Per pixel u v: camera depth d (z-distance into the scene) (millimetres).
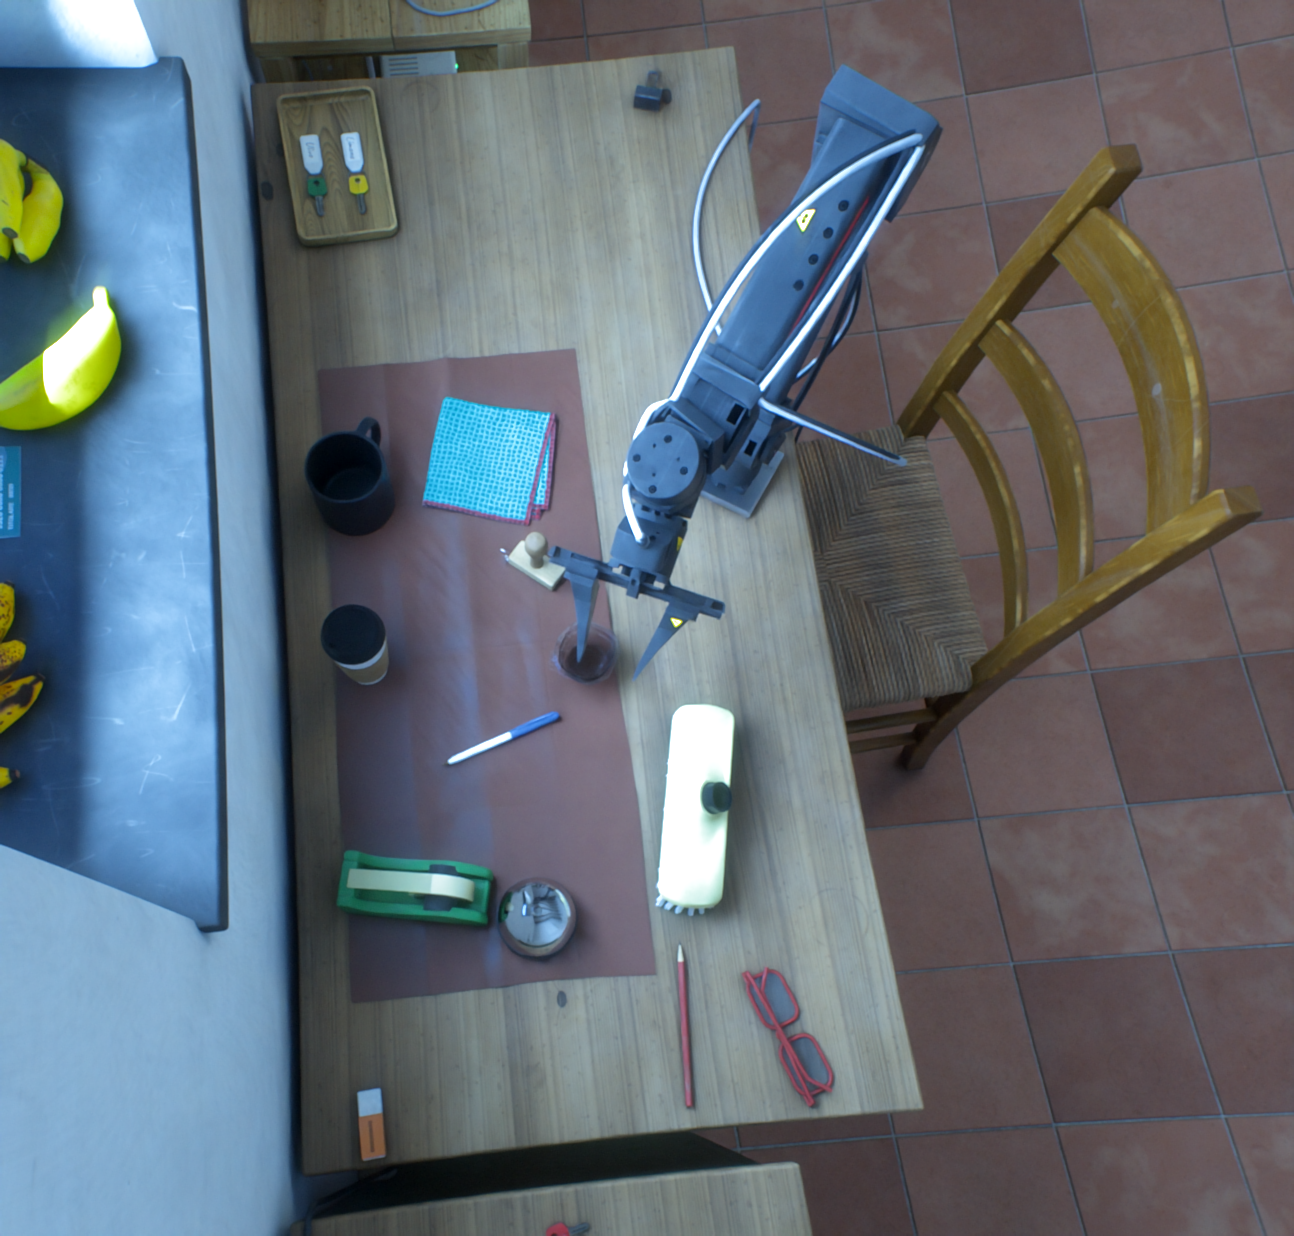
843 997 1105
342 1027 1096
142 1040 711
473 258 1354
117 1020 674
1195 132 2318
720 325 1329
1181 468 1156
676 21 2408
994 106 2344
